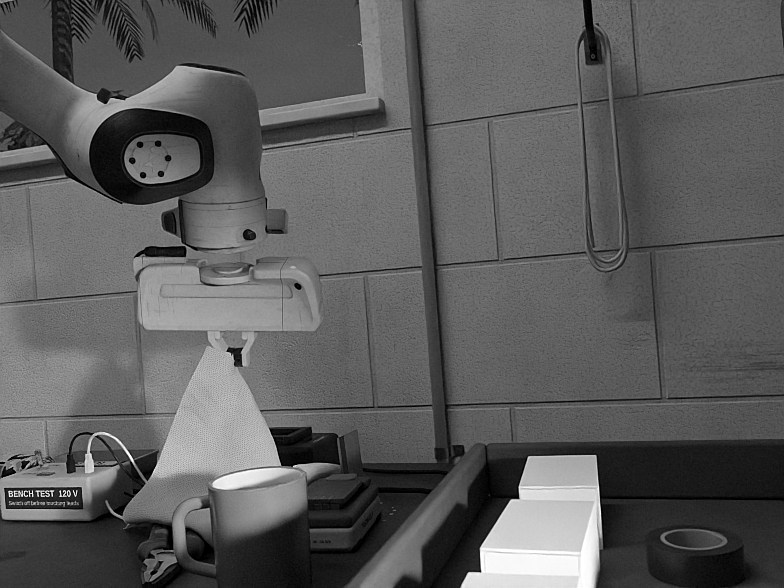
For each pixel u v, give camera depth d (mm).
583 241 1028
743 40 964
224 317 813
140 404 1245
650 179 1001
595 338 1026
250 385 1184
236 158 741
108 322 1260
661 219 998
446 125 1082
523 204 1051
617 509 575
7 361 1325
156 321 817
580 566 375
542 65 1040
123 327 1252
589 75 1022
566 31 1030
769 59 956
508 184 1057
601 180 1020
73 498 882
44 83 730
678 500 586
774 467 566
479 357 1074
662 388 1002
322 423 1148
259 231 782
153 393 1237
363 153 1120
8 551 795
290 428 1066
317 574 660
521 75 1049
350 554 705
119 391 1257
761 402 966
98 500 891
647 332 1006
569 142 1031
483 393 1073
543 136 1042
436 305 1078
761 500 570
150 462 1132
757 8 959
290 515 600
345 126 1128
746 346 970
